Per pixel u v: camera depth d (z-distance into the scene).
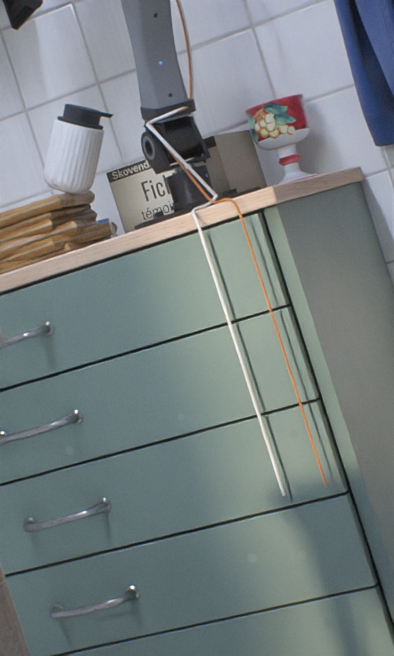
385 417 2.371
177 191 2.338
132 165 2.495
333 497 2.193
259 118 2.534
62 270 2.279
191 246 2.204
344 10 2.466
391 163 2.599
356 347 2.333
